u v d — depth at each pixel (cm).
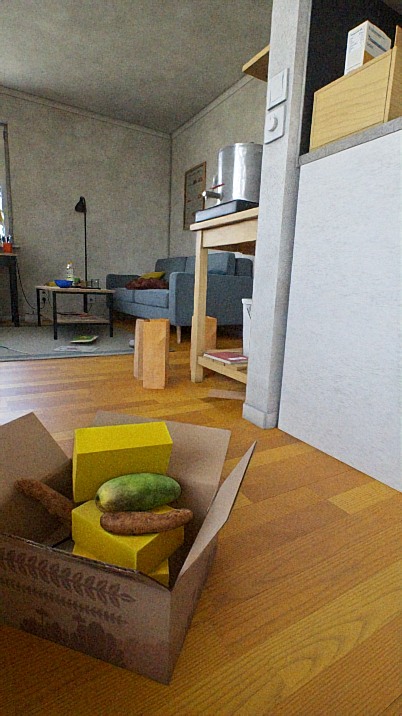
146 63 324.7
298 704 42.4
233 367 152.9
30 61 329.4
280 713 41.4
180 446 70.3
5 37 298.1
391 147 86.0
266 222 119.9
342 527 74.8
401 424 87.8
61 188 421.2
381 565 64.7
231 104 360.9
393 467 90.2
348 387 100.4
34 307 429.4
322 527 74.5
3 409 133.5
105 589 44.0
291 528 73.8
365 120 94.1
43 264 426.0
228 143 369.0
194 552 42.9
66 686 43.2
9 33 293.1
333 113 102.4
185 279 292.1
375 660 47.9
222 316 317.0
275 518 76.8
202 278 173.5
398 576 62.4
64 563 45.3
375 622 53.4
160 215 488.5
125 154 451.0
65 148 415.9
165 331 163.9
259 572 61.9
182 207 462.6
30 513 61.8
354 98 96.5
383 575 62.5
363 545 69.7
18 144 392.1
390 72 87.7
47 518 66.3
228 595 57.0
